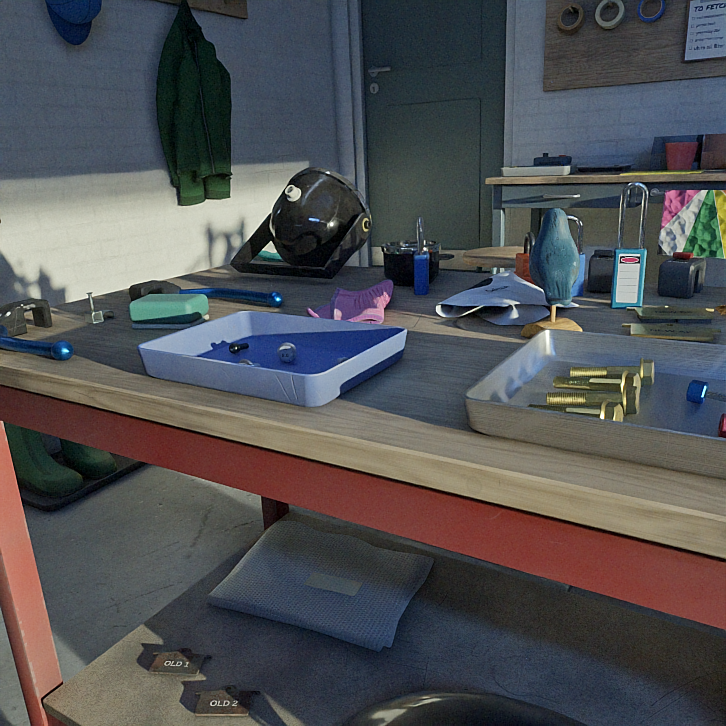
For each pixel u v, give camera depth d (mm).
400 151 3455
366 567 1100
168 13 2527
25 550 850
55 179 2219
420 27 3214
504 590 1068
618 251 734
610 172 2589
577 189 2454
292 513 1327
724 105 2627
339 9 3355
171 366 562
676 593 384
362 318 716
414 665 922
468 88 3182
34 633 876
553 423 406
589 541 404
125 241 2490
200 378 549
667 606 389
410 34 3249
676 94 2701
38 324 797
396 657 938
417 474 426
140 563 1705
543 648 941
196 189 2689
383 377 564
